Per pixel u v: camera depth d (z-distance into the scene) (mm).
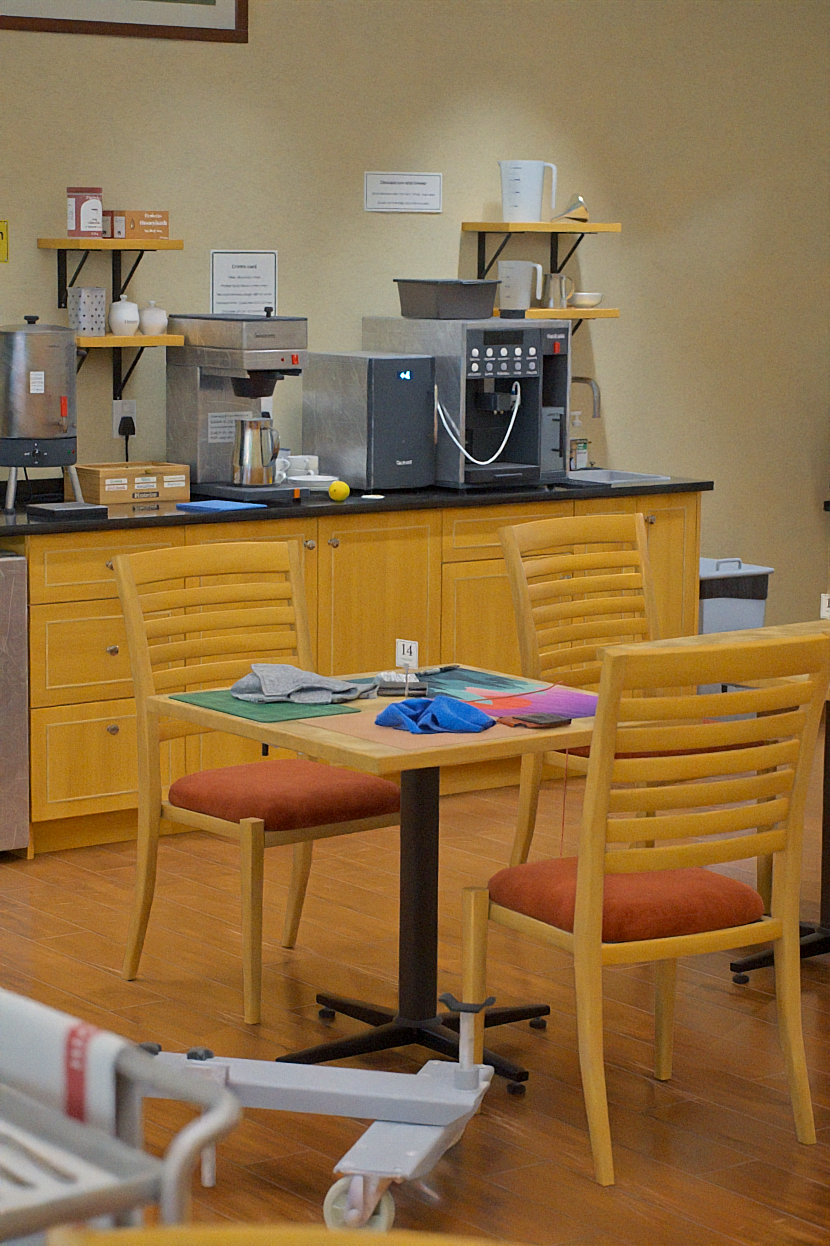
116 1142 2478
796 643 4914
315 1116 5260
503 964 6358
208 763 7650
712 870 7314
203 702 5567
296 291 8391
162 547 7478
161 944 6506
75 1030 2627
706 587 8937
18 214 7796
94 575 7360
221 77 8143
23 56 7748
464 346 8074
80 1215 2354
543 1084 5470
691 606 8675
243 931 5840
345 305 8505
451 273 8736
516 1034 5807
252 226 8269
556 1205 4795
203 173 8145
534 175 8890
